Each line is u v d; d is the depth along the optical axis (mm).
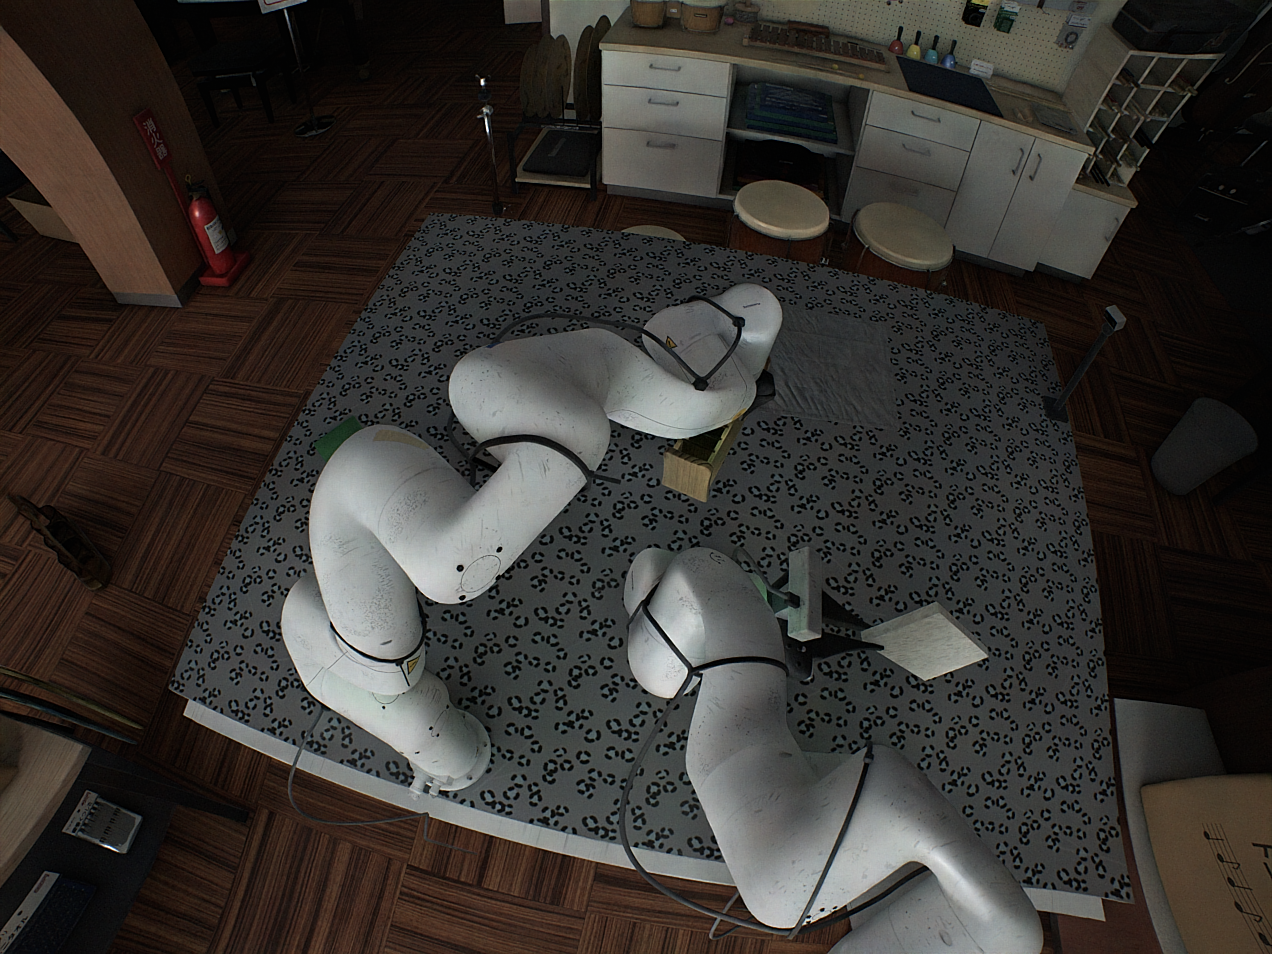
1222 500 2004
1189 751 968
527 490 492
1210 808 800
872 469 1226
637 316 1442
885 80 2187
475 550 485
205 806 1281
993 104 2162
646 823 884
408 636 595
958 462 1238
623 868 1456
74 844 1206
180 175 2319
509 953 1323
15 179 2994
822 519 1166
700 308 726
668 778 922
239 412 2229
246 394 2277
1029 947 314
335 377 1345
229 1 3308
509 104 3519
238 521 1976
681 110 2460
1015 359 1407
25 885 1164
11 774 851
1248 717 931
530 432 491
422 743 689
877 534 1149
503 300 1471
